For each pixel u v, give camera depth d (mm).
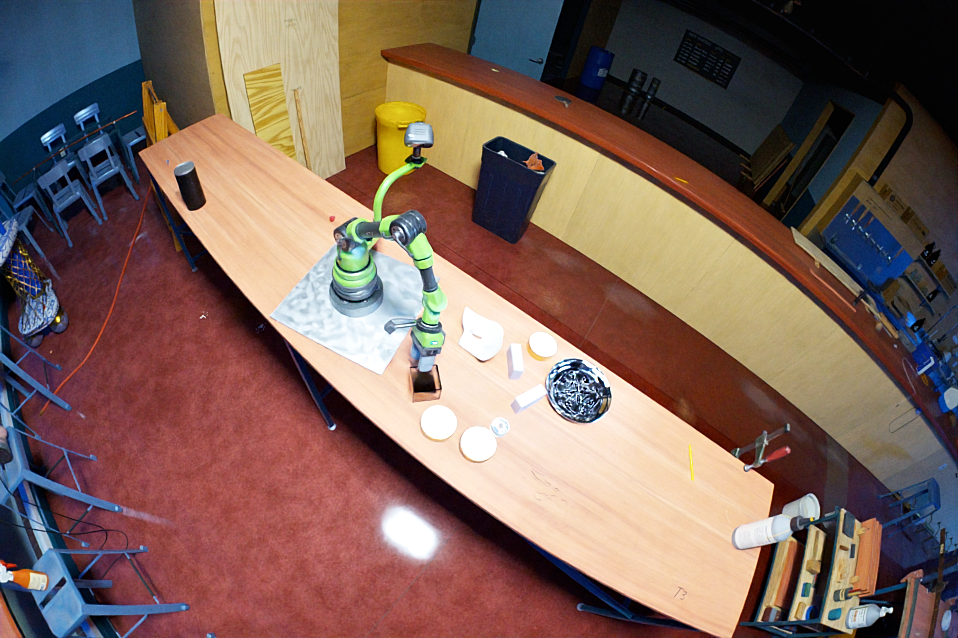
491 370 1103
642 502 905
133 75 2705
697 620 667
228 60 1763
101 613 491
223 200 1338
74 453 1100
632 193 2589
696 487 952
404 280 1244
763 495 948
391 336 1097
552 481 915
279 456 1692
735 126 6989
